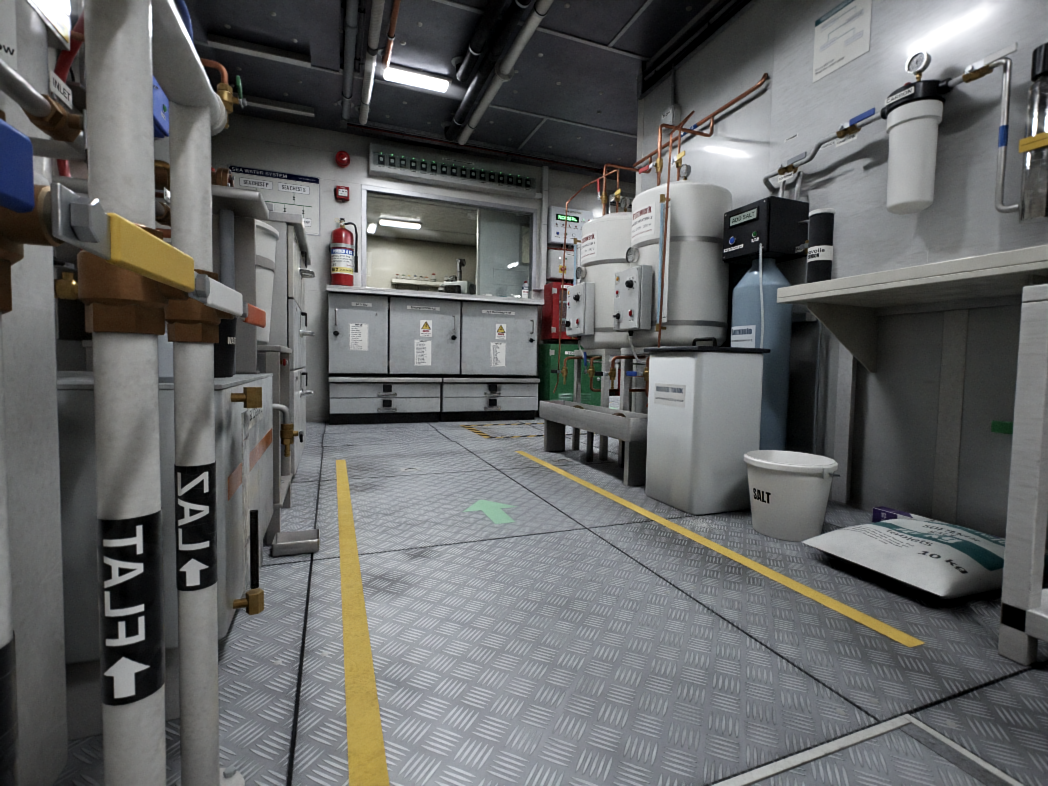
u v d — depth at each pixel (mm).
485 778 544
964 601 985
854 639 839
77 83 1058
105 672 318
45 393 457
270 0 2302
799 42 1808
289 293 1546
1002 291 1199
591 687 701
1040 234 1194
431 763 563
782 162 1877
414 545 1231
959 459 1365
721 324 1970
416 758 570
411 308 3649
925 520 1365
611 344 2375
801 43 1801
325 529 1336
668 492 1624
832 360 1712
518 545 1244
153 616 329
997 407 1287
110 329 305
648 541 1290
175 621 600
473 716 640
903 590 1030
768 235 1677
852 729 629
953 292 1228
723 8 2155
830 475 1272
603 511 1547
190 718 484
